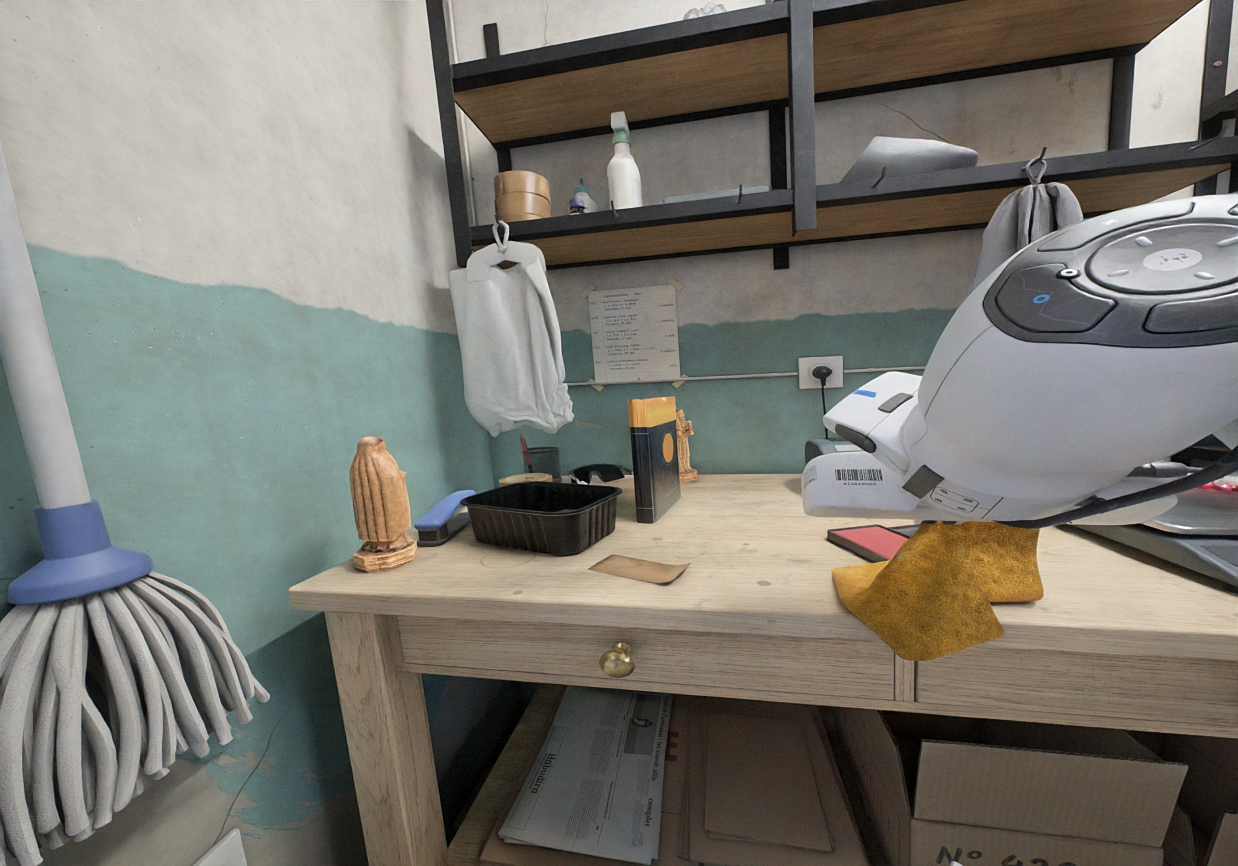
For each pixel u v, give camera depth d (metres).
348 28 0.677
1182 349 0.104
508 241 0.724
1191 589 0.370
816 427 0.911
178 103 0.447
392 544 0.496
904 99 0.804
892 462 0.251
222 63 0.491
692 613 0.375
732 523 0.603
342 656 0.472
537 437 1.021
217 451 0.466
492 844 0.595
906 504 0.275
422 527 0.557
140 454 0.403
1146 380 0.112
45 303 0.349
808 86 0.635
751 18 0.638
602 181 0.915
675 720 0.804
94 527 0.329
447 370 0.891
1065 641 0.327
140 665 0.327
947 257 0.827
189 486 0.439
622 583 0.429
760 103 0.819
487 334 0.746
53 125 0.359
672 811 0.630
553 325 0.722
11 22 0.339
